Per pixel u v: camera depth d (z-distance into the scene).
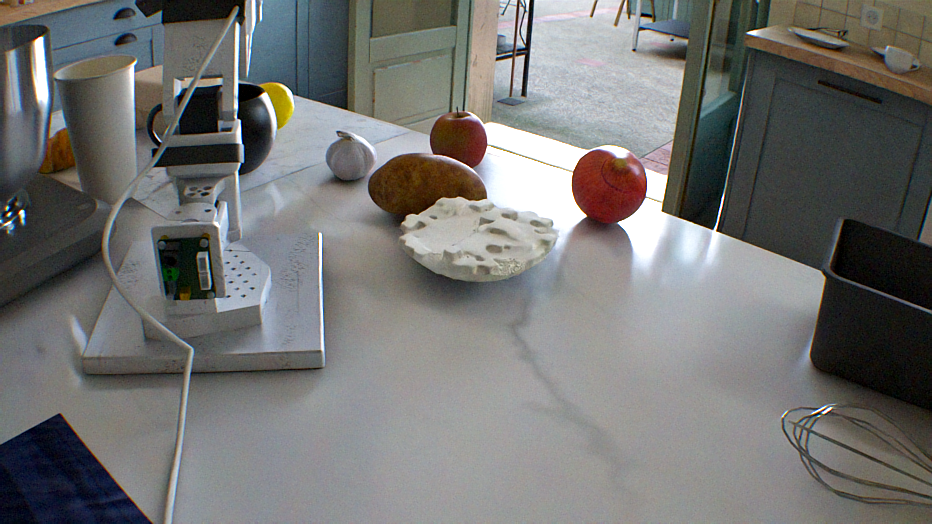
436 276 0.559
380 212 0.653
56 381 0.403
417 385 0.440
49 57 0.484
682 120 2.061
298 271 0.523
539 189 0.724
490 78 3.713
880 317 0.425
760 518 0.351
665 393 0.447
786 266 0.615
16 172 0.467
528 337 0.494
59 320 0.462
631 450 0.399
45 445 0.351
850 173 1.890
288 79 3.272
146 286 0.488
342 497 0.354
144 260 0.520
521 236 0.544
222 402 0.409
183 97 0.428
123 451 0.360
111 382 0.411
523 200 0.697
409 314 0.509
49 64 0.485
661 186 3.221
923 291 0.501
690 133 2.039
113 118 0.594
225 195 0.488
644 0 7.971
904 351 0.424
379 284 0.542
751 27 2.423
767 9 2.392
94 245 0.525
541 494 0.366
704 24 1.878
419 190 0.615
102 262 0.540
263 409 0.407
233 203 0.493
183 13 0.432
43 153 0.509
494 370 0.459
